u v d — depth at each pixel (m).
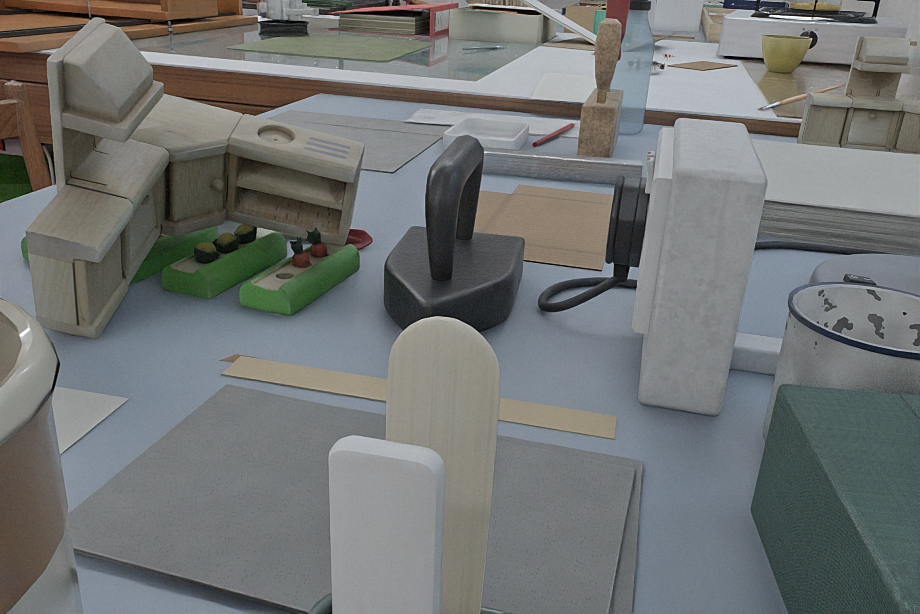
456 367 0.159
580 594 0.315
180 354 0.489
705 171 0.406
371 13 2.255
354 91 1.384
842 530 0.271
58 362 0.193
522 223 0.763
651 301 0.441
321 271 0.581
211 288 0.565
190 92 1.457
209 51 1.644
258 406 0.429
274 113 1.207
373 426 0.417
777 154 0.939
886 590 0.238
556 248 0.702
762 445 0.429
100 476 0.375
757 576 0.336
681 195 0.411
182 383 0.457
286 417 0.421
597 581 0.322
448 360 0.159
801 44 1.733
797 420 0.323
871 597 0.246
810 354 0.383
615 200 0.516
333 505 0.140
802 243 0.733
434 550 0.139
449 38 2.177
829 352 0.374
